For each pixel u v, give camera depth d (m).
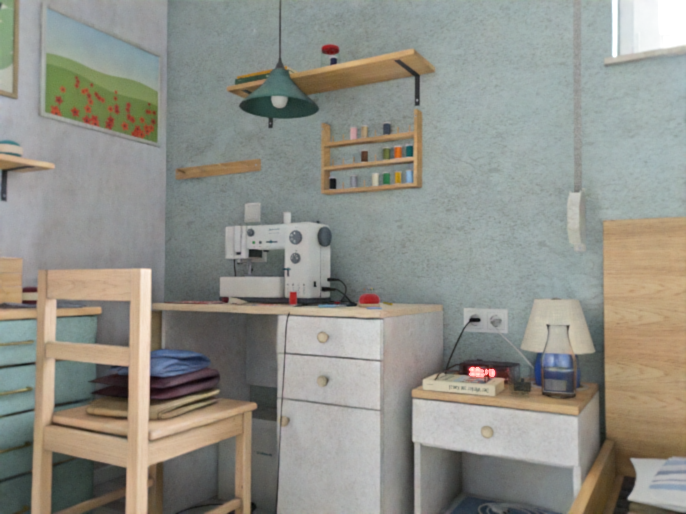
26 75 2.227
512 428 1.585
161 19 2.804
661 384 1.739
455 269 2.096
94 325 1.986
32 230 2.237
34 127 2.250
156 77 2.760
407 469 1.819
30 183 2.233
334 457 1.735
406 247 2.191
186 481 2.195
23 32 2.220
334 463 1.734
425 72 2.159
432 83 2.160
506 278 2.007
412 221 2.182
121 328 2.580
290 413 1.815
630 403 1.777
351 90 2.327
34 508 1.628
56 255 2.319
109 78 2.535
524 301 1.975
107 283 1.521
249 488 1.810
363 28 2.309
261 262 2.518
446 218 2.118
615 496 1.600
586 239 1.887
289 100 2.234
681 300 1.720
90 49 2.457
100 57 2.498
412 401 1.860
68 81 2.367
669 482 1.380
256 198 2.541
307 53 2.434
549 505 1.902
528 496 1.935
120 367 1.671
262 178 2.529
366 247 2.273
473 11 2.093
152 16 2.757
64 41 2.355
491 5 2.062
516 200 1.999
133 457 1.449
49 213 2.297
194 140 2.727
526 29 2.001
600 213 1.869
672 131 1.780
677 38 1.899
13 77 2.170
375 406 1.675
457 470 2.009
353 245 2.301
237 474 1.801
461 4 2.116
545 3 1.973
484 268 2.045
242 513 1.787
